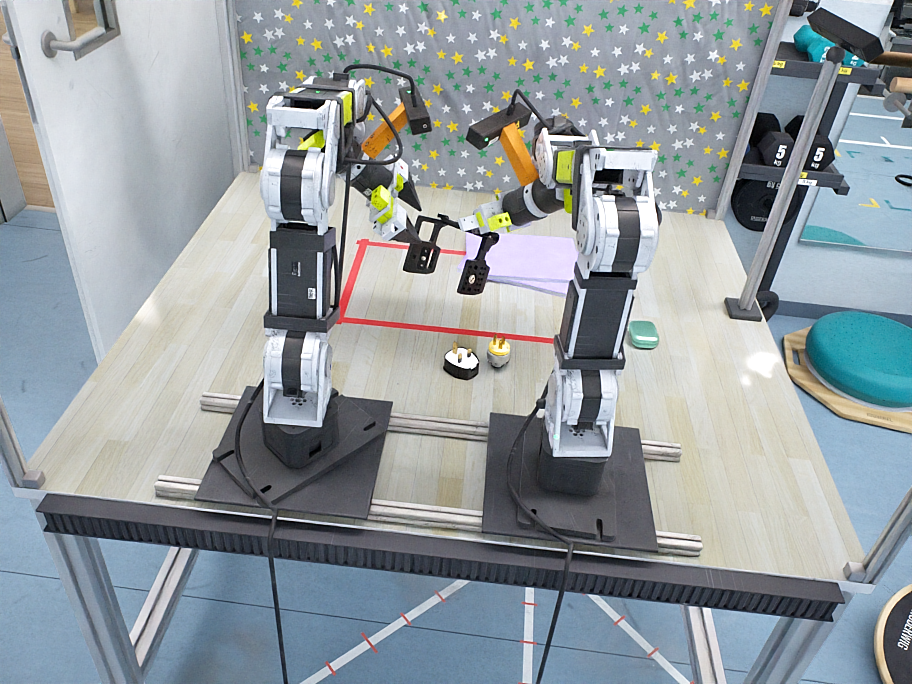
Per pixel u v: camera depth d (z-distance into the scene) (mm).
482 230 1214
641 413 1221
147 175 2077
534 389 1250
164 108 2129
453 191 1811
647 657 1711
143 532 1001
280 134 913
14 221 3030
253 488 983
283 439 1006
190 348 1273
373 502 1010
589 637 1740
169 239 2264
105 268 1915
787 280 2791
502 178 1790
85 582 1152
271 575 976
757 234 2695
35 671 1588
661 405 1240
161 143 2136
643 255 825
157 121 2096
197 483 1016
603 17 1560
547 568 974
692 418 1220
